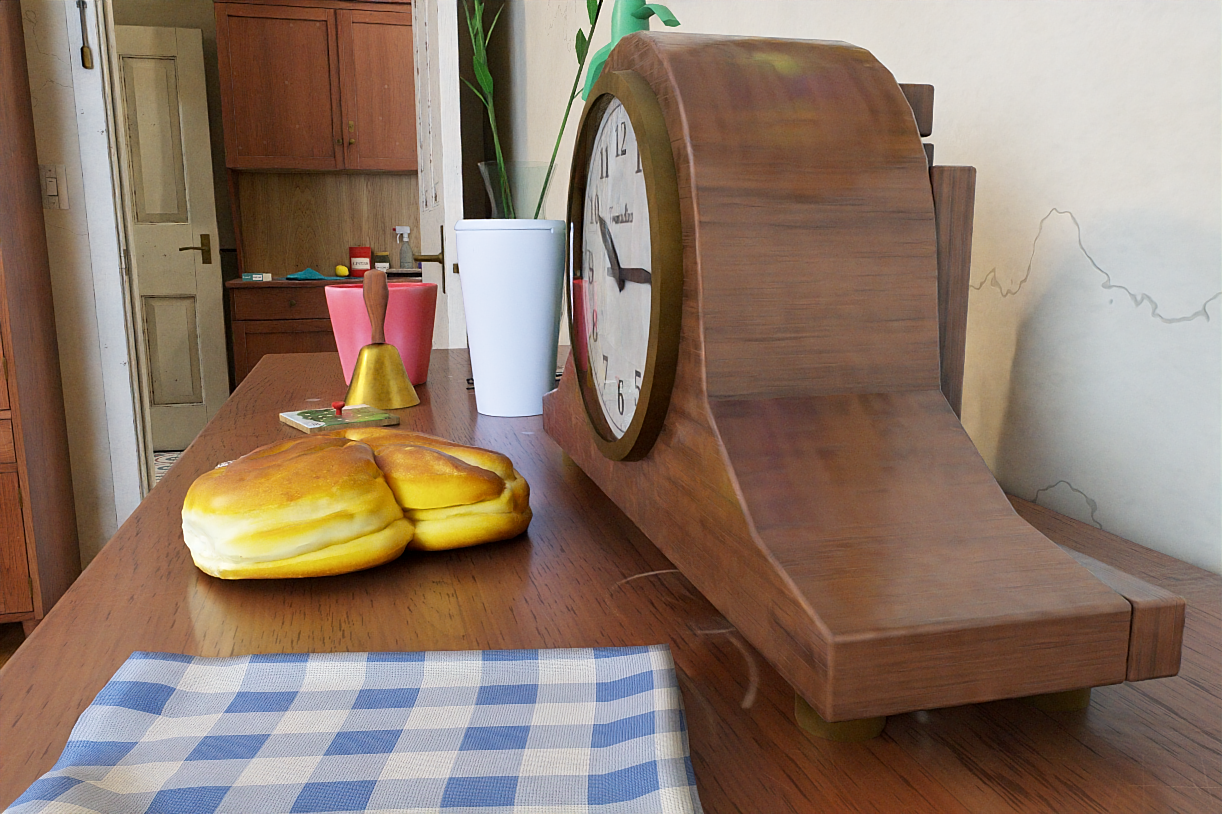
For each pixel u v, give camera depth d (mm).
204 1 4717
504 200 1028
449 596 378
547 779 234
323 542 379
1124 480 478
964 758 260
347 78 4644
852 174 338
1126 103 466
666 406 360
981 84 572
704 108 333
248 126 4578
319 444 420
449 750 248
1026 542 290
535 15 1931
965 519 301
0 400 2285
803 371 332
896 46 659
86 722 258
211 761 243
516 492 438
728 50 361
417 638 339
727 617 310
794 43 380
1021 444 552
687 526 345
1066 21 503
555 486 546
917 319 342
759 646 285
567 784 232
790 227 329
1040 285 531
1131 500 475
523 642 335
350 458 403
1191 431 438
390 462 420
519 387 754
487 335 746
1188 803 239
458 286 2022
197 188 4680
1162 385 453
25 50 2467
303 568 376
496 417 759
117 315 2629
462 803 225
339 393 880
